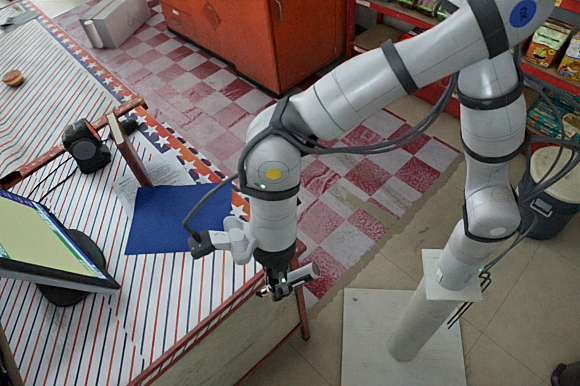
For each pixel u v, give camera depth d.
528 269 1.610
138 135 1.194
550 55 1.594
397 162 2.071
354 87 0.395
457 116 2.244
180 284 0.857
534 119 1.859
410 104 2.363
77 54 1.632
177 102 2.579
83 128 1.016
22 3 2.155
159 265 0.892
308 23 2.265
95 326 0.805
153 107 2.572
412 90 0.393
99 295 0.852
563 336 1.412
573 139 1.751
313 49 2.442
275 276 0.606
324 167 2.092
